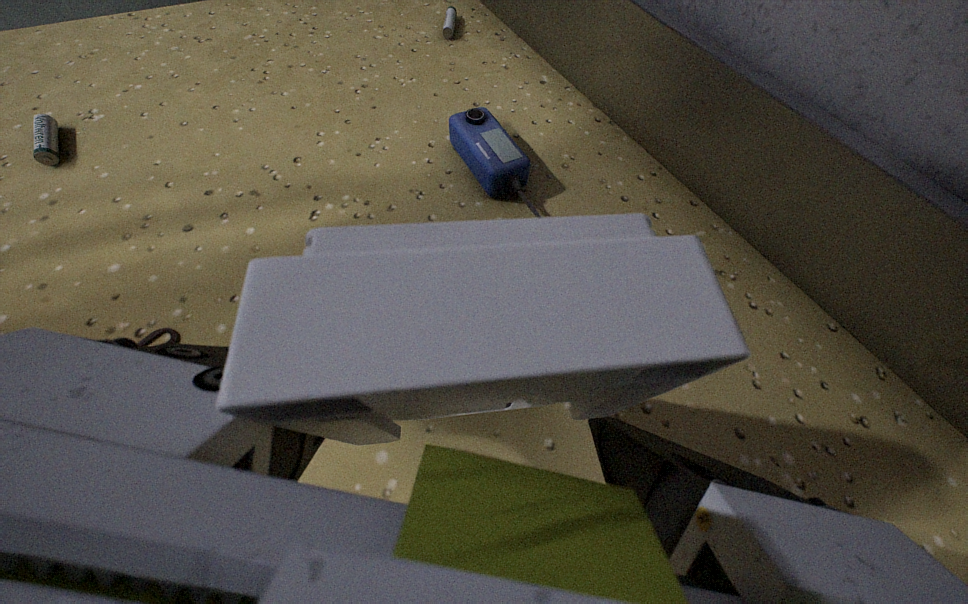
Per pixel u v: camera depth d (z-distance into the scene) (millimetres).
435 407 62
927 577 61
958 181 162
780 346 201
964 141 155
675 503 79
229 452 54
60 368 53
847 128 179
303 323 50
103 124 247
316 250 56
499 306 54
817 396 188
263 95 275
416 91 291
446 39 334
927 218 160
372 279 55
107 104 257
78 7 357
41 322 177
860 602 52
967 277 157
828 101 188
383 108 278
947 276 163
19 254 194
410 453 160
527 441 166
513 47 336
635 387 70
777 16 191
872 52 167
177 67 284
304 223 218
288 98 275
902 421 185
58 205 211
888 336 192
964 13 142
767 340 202
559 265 58
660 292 58
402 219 225
